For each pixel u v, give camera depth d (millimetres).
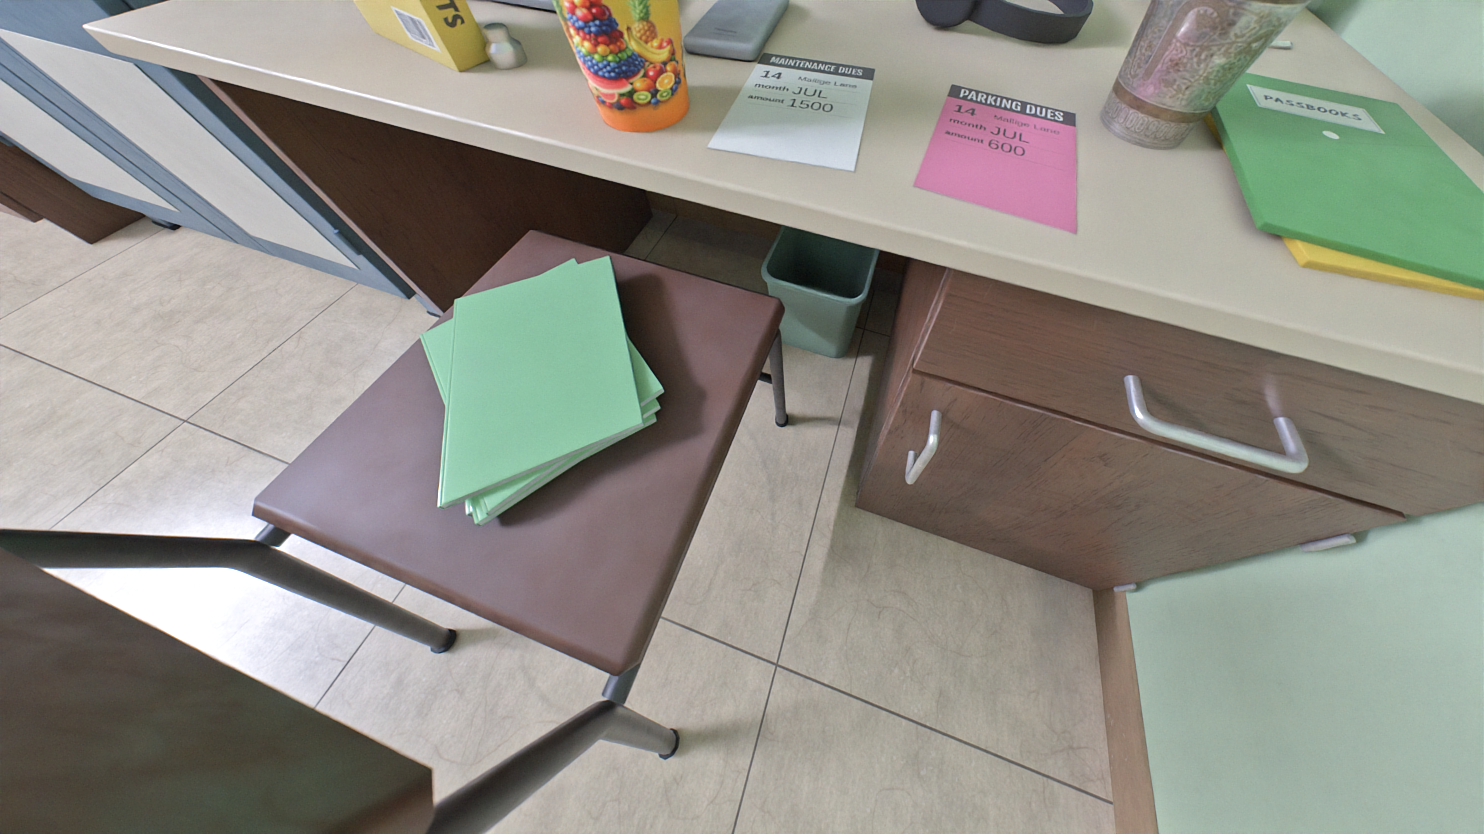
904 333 589
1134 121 343
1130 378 328
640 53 285
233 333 986
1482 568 332
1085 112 382
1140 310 267
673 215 1305
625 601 379
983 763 627
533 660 670
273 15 415
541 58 390
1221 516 434
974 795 608
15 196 1009
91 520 752
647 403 473
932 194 299
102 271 1071
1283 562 473
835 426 927
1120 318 293
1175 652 579
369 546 394
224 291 1054
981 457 495
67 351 939
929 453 435
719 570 756
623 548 404
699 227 1279
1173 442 373
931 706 662
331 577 488
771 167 309
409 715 627
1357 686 387
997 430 442
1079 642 720
